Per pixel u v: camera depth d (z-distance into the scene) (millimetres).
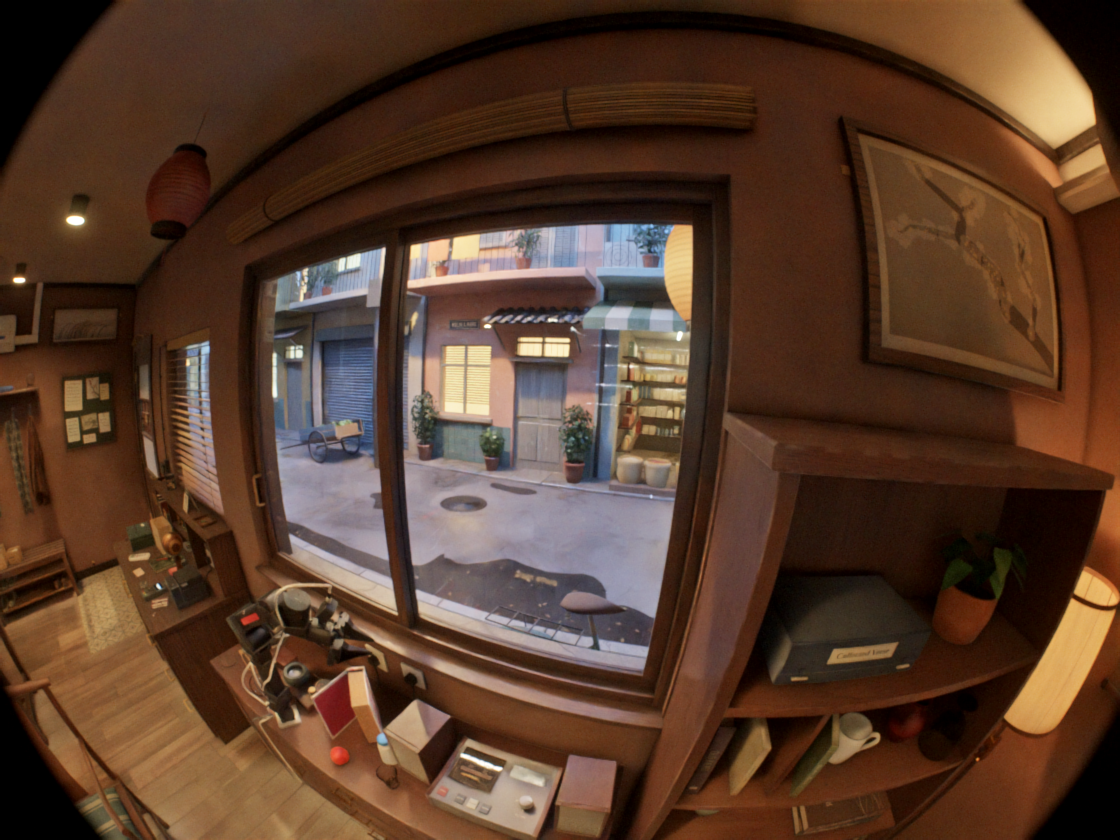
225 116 549
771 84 460
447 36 546
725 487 565
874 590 446
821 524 552
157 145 463
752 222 534
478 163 653
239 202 940
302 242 852
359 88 681
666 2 425
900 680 309
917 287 445
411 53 586
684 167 550
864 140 420
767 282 545
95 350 1322
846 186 464
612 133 572
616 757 769
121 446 1708
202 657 875
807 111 452
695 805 393
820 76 417
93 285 1139
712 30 460
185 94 345
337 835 640
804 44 403
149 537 1159
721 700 350
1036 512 296
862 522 527
